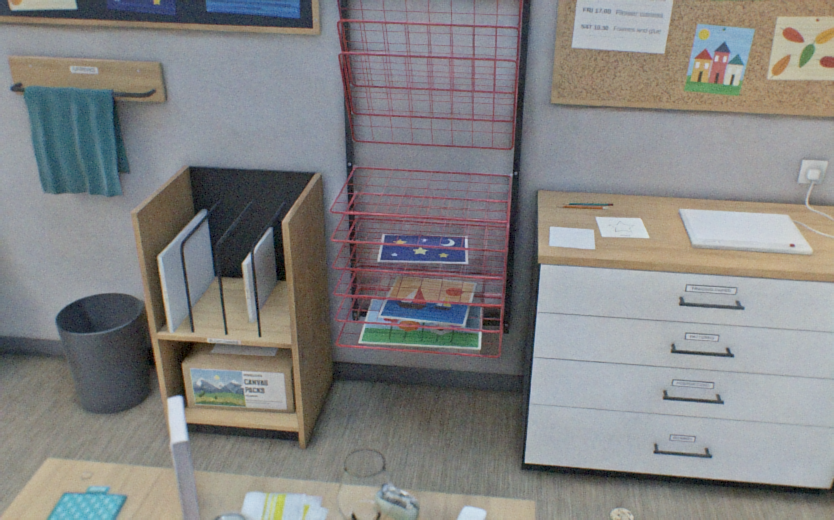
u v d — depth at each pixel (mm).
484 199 2862
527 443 2701
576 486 2772
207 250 3019
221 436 2973
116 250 3158
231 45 2742
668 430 2617
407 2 2618
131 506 1443
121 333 2950
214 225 3035
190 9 2680
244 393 2914
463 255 2671
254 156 2917
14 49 2829
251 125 2865
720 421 2580
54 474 1512
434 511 1446
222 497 1467
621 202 2757
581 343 2504
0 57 2848
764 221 2584
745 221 2581
